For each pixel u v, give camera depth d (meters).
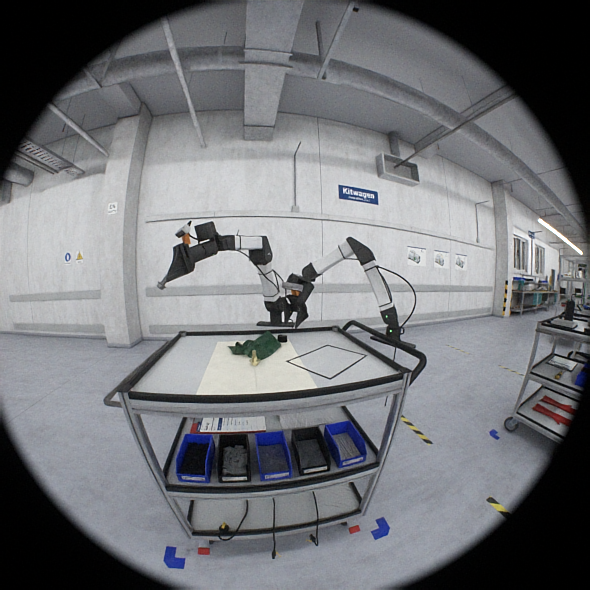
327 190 3.605
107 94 1.694
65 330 2.971
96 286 3.056
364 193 3.731
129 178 2.590
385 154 3.464
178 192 3.149
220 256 3.445
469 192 4.271
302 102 2.919
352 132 3.516
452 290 4.451
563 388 0.613
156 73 1.390
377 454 0.597
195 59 1.353
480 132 2.069
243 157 3.259
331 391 0.462
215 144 3.126
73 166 2.229
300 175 3.483
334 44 1.033
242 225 3.439
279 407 0.445
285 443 0.622
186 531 0.473
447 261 4.326
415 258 4.123
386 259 3.993
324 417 0.862
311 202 3.587
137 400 0.385
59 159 1.908
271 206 3.478
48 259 2.726
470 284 4.609
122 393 0.382
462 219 4.302
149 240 3.171
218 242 0.715
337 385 0.472
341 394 0.469
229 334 0.941
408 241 4.043
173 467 0.527
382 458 0.542
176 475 0.497
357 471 0.531
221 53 1.358
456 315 4.592
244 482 0.512
